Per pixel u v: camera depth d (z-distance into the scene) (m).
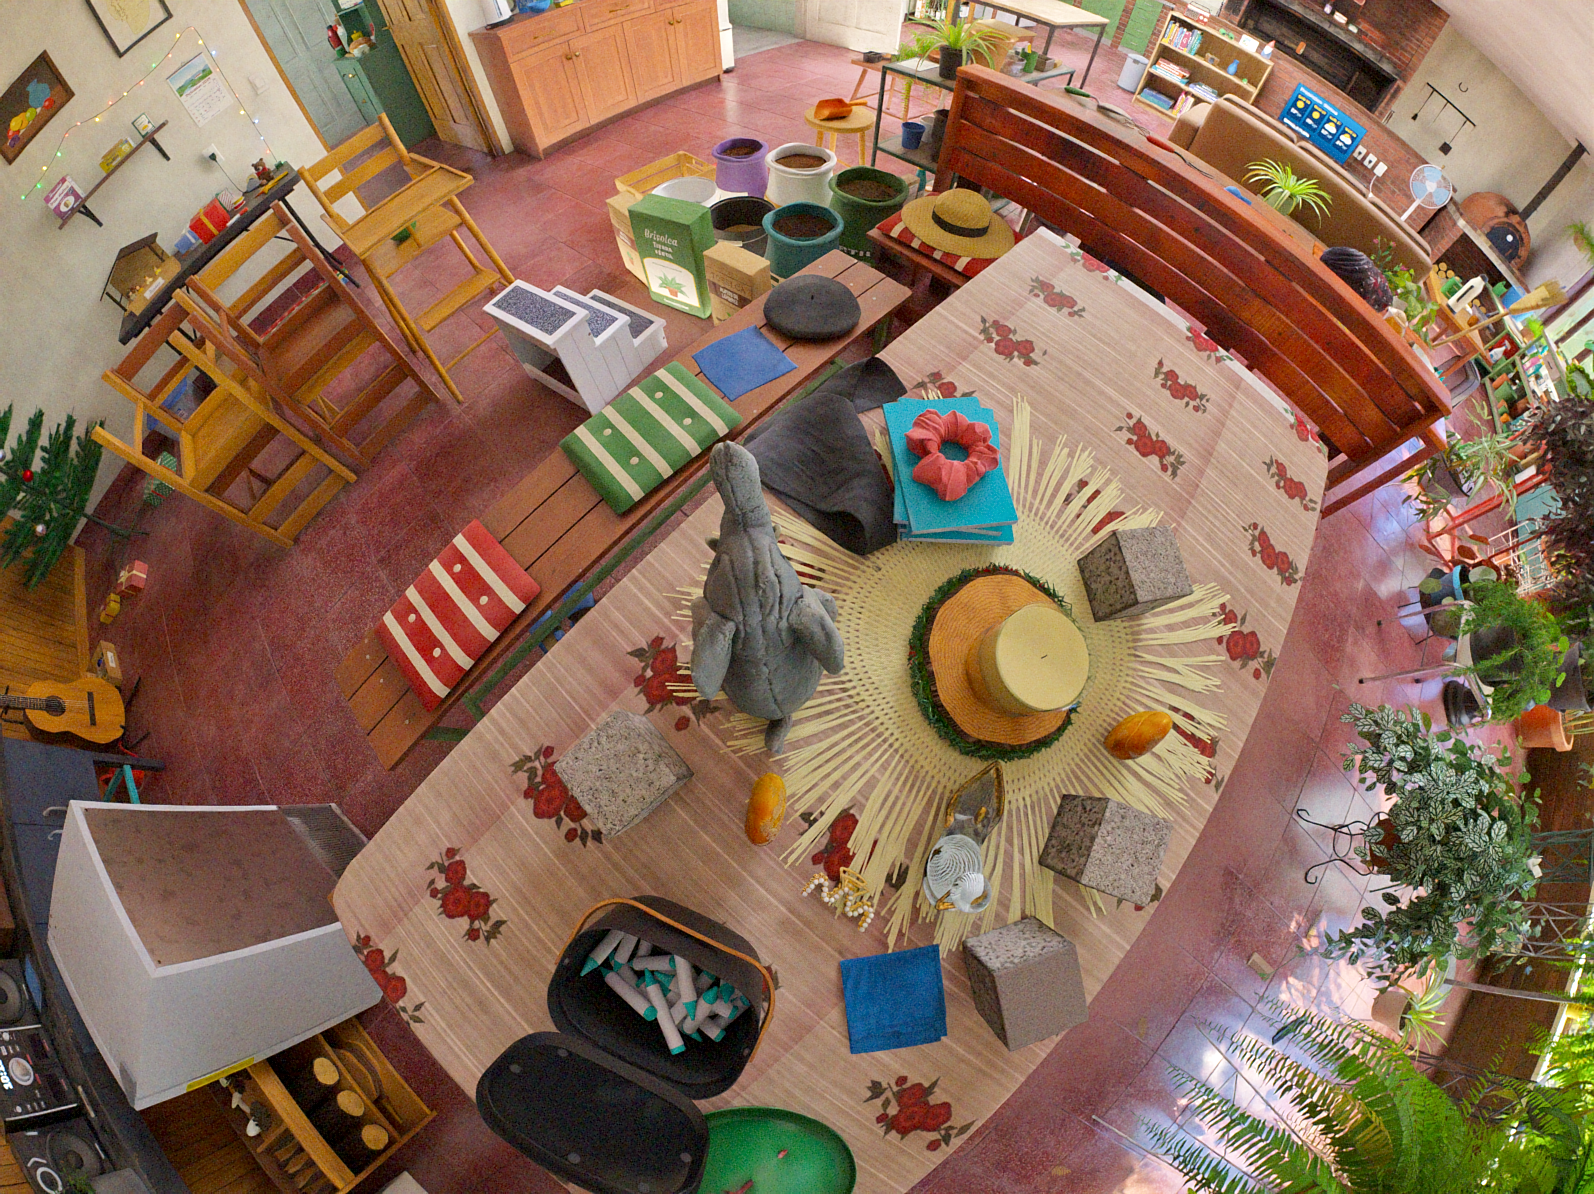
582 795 0.464
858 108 1.741
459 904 0.504
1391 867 0.730
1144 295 0.869
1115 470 0.715
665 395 1.096
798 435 0.713
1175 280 1.142
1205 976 1.023
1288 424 0.768
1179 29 2.251
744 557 0.425
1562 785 0.804
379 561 1.483
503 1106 0.244
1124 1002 1.022
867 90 2.725
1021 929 0.477
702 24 2.295
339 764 1.245
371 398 1.445
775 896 0.521
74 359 1.062
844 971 0.485
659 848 0.539
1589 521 0.605
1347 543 1.515
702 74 2.626
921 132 1.515
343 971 0.811
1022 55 1.297
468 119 2.282
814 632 0.435
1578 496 0.646
